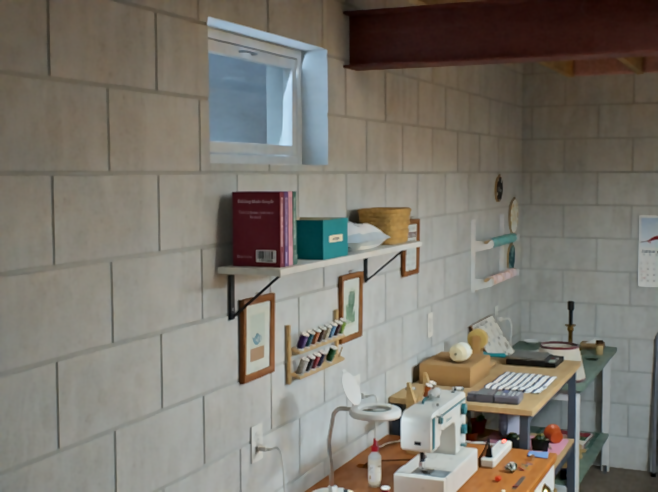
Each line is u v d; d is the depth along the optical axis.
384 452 3.774
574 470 4.822
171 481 2.584
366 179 3.779
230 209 2.825
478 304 5.315
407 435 3.198
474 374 4.259
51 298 2.125
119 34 2.323
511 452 3.766
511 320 6.015
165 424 2.545
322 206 3.410
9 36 1.987
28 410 2.067
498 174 5.634
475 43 3.401
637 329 5.959
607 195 5.977
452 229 4.833
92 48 2.232
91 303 2.252
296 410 3.261
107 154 2.298
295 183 3.210
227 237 2.813
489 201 5.466
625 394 6.014
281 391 3.155
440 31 3.448
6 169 1.989
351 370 3.689
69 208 2.172
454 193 4.849
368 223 3.577
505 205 5.803
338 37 3.500
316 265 2.885
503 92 5.692
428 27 3.465
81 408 2.228
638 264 5.920
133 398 2.412
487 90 5.367
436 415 3.205
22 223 2.036
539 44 3.312
